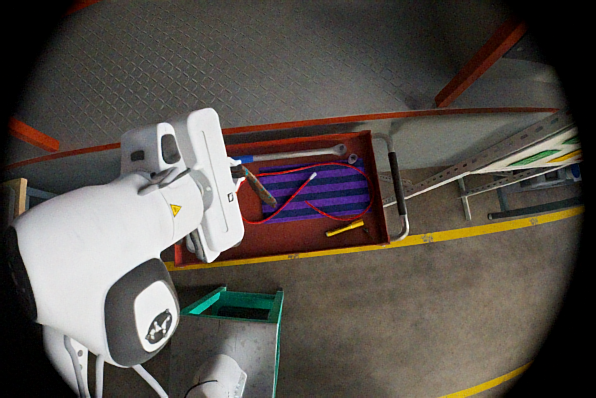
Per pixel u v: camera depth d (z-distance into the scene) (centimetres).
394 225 166.1
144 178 23.5
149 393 146.2
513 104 84.6
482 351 150.2
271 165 89.2
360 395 146.6
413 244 163.8
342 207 86.0
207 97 84.7
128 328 19.0
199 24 90.6
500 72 82.2
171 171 23.8
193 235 31.9
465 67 66.4
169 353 151.4
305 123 85.8
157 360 150.4
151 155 24.5
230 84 85.5
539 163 74.6
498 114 93.6
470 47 76.5
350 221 85.5
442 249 163.1
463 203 168.0
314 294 158.4
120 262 19.2
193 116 29.8
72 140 82.3
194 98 84.6
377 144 117.3
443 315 155.3
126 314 18.9
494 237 164.2
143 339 20.3
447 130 107.4
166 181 22.9
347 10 91.6
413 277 160.0
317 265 161.6
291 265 161.7
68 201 17.4
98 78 86.8
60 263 15.0
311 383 148.3
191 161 30.3
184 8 92.3
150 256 22.4
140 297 19.9
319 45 88.4
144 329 20.3
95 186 20.2
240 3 92.4
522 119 99.6
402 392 146.5
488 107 84.5
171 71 86.7
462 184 167.2
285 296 158.2
